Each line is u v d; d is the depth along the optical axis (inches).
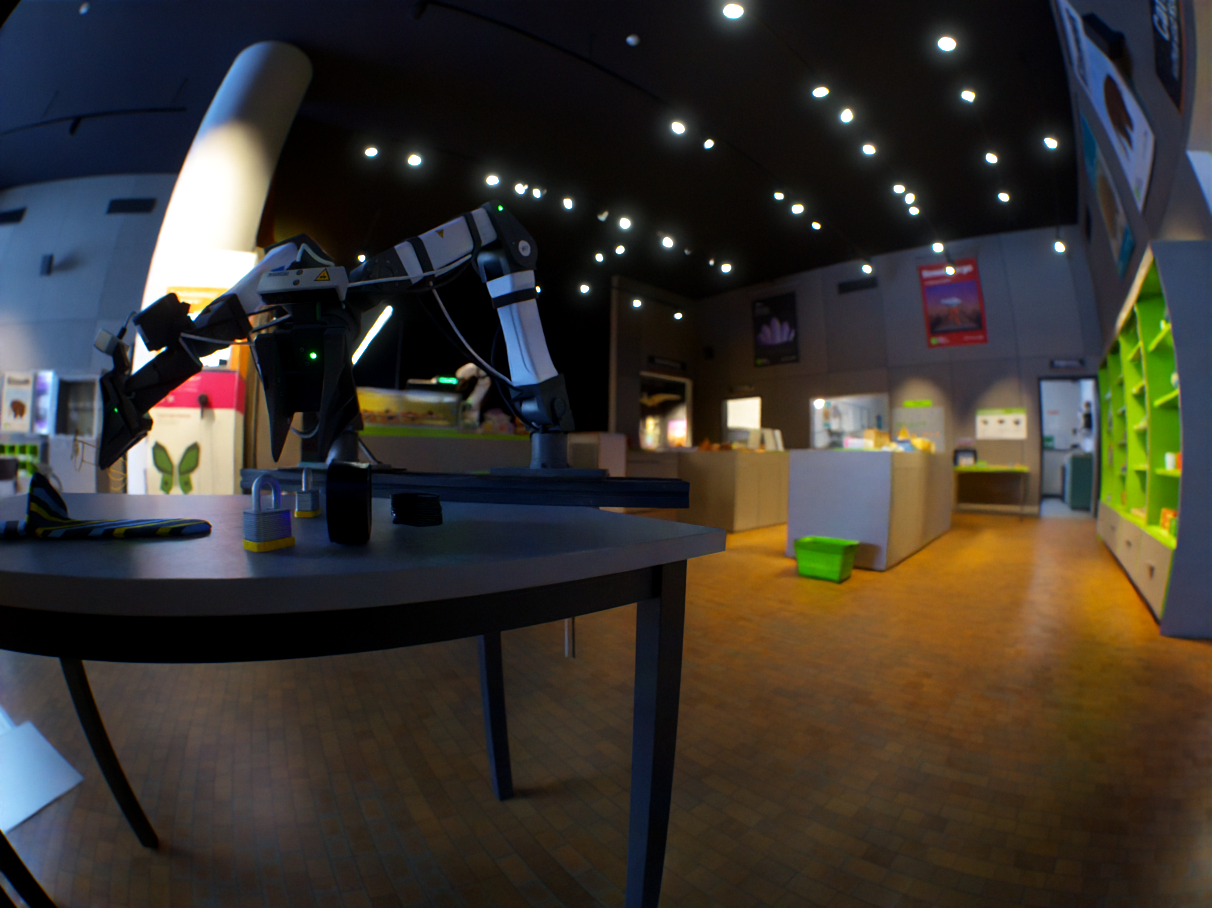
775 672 62.79
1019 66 78.93
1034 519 190.12
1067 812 18.34
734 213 249.57
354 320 18.29
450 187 218.05
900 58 102.81
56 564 5.40
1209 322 29.94
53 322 97.27
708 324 408.01
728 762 41.32
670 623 19.36
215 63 80.24
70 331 106.53
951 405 244.83
